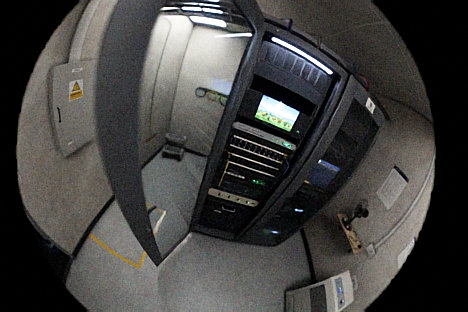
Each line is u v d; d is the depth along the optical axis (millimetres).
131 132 238
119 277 604
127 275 674
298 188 885
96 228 876
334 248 1062
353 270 583
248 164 949
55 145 390
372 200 834
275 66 615
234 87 566
